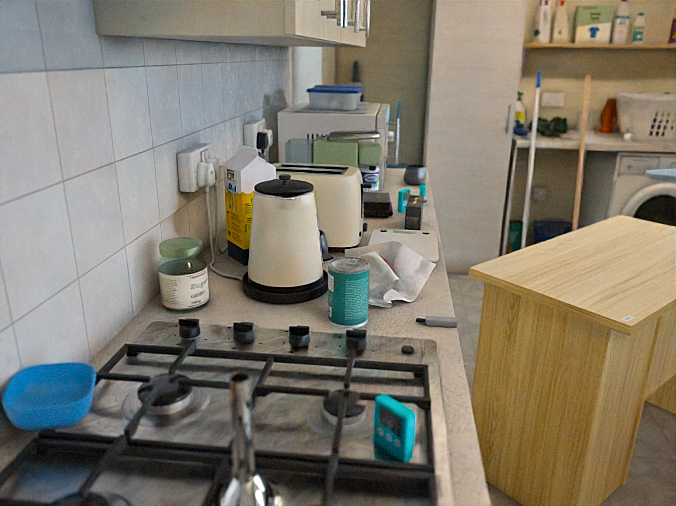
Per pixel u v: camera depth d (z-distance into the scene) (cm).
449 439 71.5
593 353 150.2
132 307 102.2
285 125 189.6
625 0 340.5
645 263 178.9
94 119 86.5
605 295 154.6
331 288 99.2
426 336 97.5
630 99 324.9
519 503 181.1
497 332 174.1
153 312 105.2
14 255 69.9
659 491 186.8
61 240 79.5
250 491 56.9
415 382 82.7
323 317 104.0
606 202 343.0
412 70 380.9
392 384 82.2
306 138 190.2
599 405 157.0
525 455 175.3
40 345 76.0
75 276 83.5
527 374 168.4
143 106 102.6
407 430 64.6
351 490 62.1
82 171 83.9
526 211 332.7
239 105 162.7
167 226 116.0
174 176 118.3
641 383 175.4
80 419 68.6
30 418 65.5
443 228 355.2
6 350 69.3
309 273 110.4
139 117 101.2
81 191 83.9
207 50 134.2
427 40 373.5
